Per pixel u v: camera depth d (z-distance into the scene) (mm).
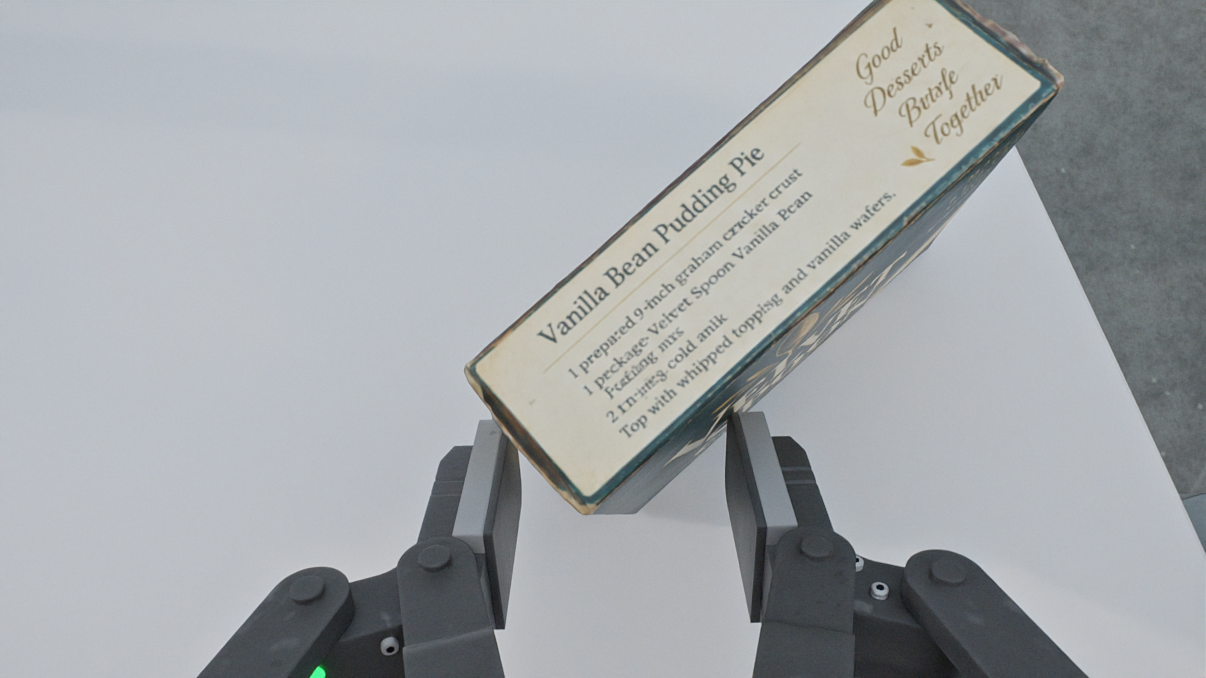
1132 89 964
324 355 237
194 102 255
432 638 116
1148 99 960
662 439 134
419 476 228
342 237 242
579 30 246
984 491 213
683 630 215
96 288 248
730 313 137
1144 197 942
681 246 140
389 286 238
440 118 245
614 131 239
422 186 242
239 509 232
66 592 233
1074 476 211
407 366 234
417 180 243
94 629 230
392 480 229
